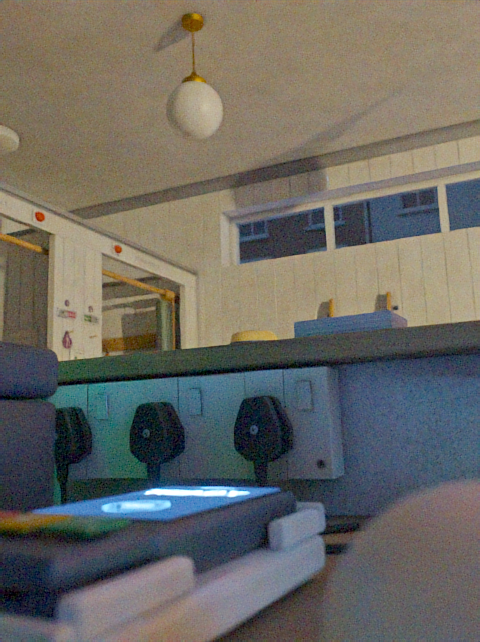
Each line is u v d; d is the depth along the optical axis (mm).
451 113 3604
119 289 4660
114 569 175
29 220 2918
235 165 4214
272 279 4172
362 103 3456
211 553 221
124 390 559
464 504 94
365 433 495
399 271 3816
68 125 3587
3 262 3442
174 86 3219
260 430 471
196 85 2534
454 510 93
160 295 4241
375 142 3938
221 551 227
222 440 510
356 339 481
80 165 4129
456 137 3771
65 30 2741
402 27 2802
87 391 577
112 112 3459
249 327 4192
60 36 2781
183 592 186
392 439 485
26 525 185
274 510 271
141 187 4538
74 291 3169
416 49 2972
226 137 3804
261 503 265
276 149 3993
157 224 4648
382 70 3139
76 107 3392
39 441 374
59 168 4164
